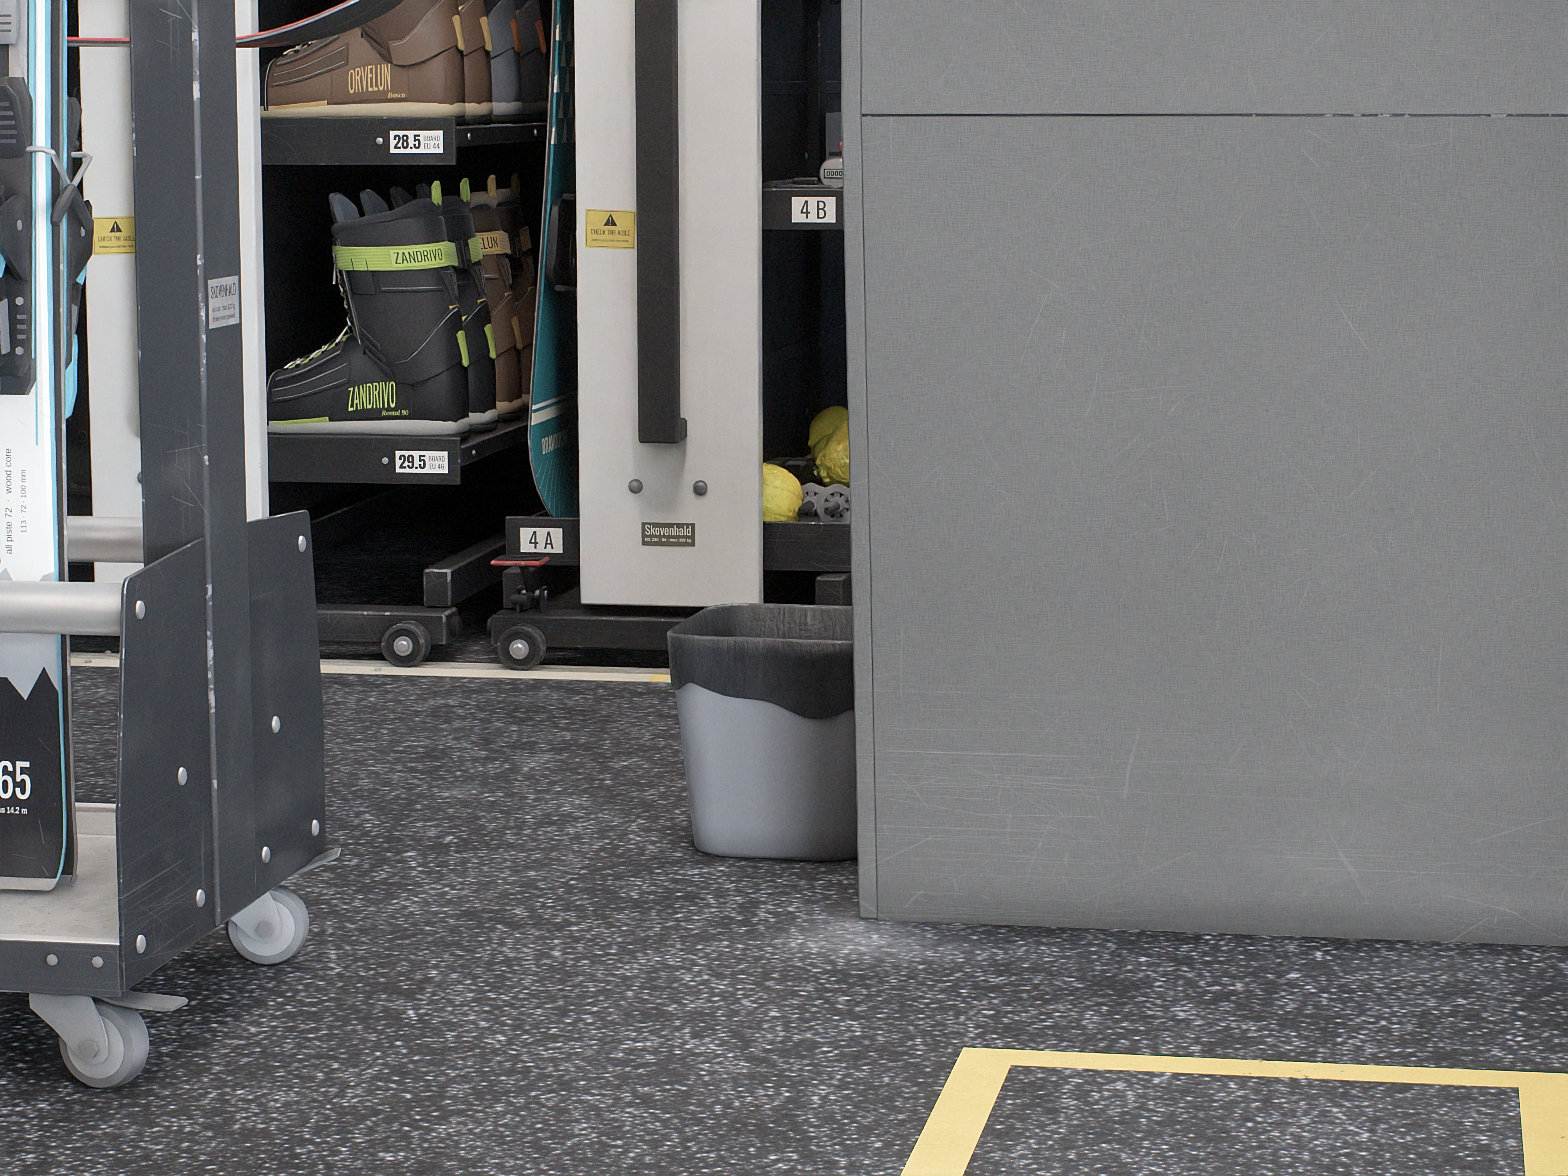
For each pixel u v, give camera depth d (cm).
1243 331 320.9
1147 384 323.7
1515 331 316.5
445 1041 299.2
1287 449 323.0
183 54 288.9
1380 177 315.1
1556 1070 289.1
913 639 334.1
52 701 290.0
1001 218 322.1
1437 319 317.5
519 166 677.3
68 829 291.4
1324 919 334.2
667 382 474.7
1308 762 330.4
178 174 290.3
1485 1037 299.3
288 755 317.3
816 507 500.0
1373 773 329.6
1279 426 322.6
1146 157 318.3
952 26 319.3
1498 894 330.5
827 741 364.6
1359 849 331.8
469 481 638.4
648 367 474.9
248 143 487.1
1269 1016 306.4
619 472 484.0
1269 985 316.9
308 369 503.5
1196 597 328.2
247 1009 309.7
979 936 335.5
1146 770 333.4
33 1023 305.1
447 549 614.9
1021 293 323.6
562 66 496.4
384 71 494.6
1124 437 325.4
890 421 328.9
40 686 290.1
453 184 632.1
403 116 495.3
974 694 334.5
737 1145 269.7
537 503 681.7
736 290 477.7
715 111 474.9
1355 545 324.2
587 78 477.4
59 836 290.5
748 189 475.5
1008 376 325.8
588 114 478.0
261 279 491.7
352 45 495.4
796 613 386.8
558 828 384.7
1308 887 333.6
